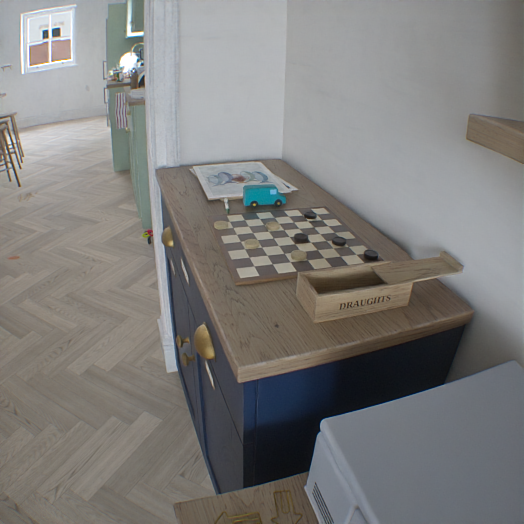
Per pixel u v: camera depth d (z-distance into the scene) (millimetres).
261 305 674
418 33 697
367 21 843
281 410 635
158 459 1357
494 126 314
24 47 6510
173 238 1134
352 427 416
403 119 812
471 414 419
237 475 751
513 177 567
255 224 924
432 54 678
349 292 627
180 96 1269
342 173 1097
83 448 1363
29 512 1085
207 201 1058
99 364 1764
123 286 2320
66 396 1579
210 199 1050
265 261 783
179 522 452
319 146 1195
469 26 568
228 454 858
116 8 5830
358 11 865
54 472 1250
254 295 698
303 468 744
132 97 2657
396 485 348
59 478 1231
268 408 623
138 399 1603
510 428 393
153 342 1916
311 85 1173
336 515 393
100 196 3566
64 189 3760
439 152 728
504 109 552
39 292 2234
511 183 573
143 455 1366
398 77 794
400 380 702
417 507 324
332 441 403
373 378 672
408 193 844
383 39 807
